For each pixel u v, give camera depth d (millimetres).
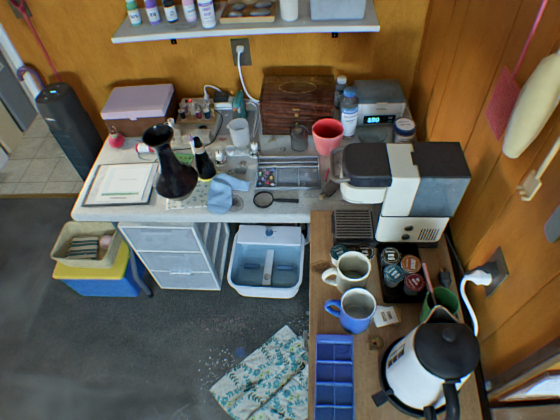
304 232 2035
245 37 1351
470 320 847
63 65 1464
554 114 572
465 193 956
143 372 1629
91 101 1610
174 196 1177
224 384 1579
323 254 1022
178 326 1754
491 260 794
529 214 654
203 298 1835
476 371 794
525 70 653
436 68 1166
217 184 1255
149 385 1593
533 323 630
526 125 570
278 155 1348
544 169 548
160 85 1451
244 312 1779
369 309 881
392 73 1437
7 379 1623
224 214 1203
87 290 1804
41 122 2813
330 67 1433
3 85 2483
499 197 771
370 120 1390
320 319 912
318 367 840
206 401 1542
